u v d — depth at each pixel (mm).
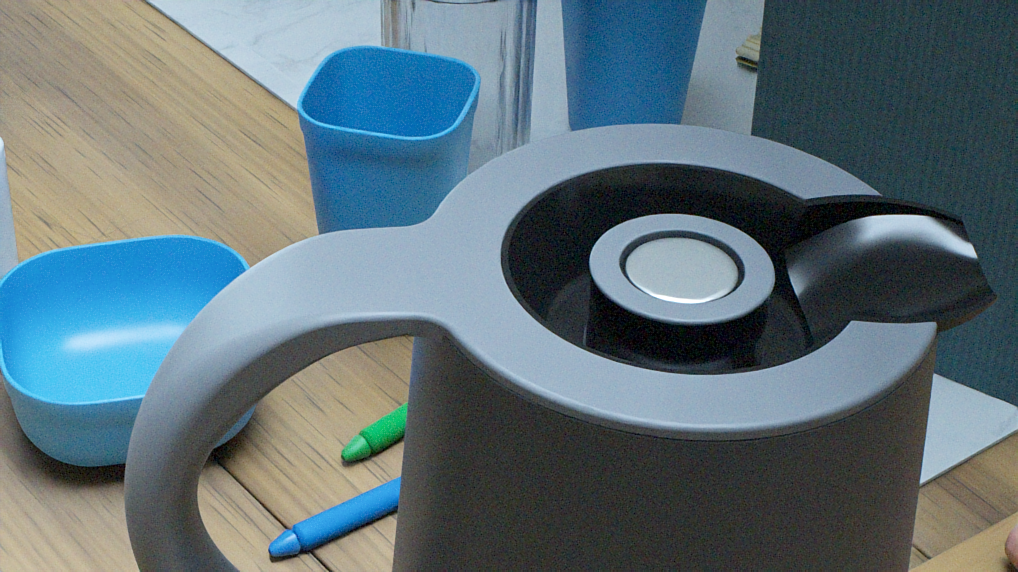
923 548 772
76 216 950
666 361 473
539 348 457
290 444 831
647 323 468
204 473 821
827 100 798
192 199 955
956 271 481
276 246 925
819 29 781
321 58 1033
